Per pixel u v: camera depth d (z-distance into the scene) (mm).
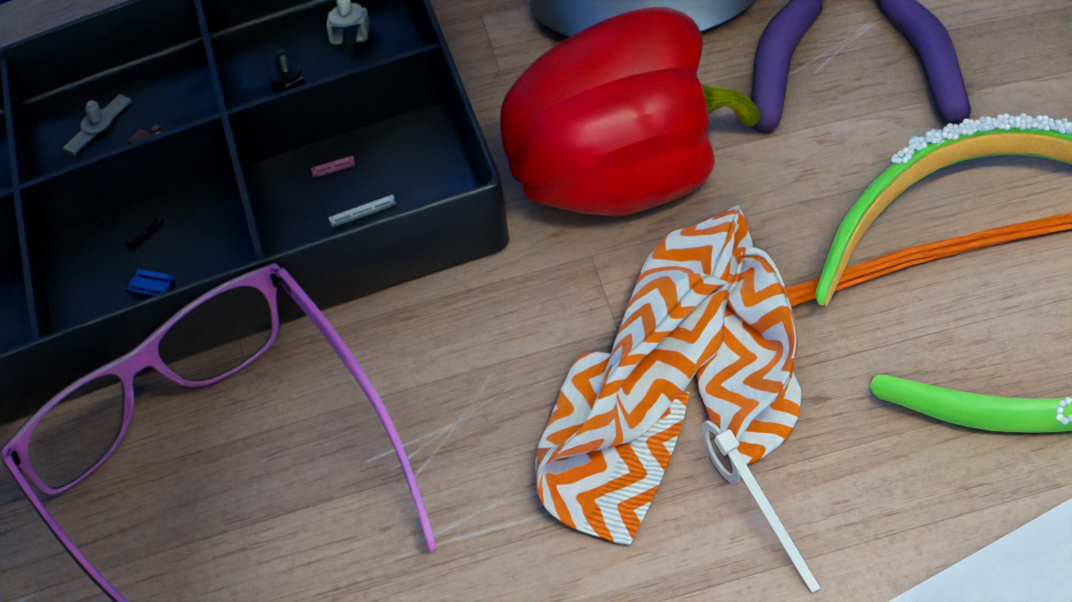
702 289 738
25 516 705
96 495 712
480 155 770
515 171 779
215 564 697
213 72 790
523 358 754
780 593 701
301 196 794
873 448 737
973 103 840
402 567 700
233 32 852
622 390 730
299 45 847
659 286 740
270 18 857
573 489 718
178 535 703
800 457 733
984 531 719
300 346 754
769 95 818
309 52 844
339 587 694
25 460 681
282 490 716
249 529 706
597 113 741
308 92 788
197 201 792
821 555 710
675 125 751
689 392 748
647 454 728
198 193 795
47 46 807
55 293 763
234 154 763
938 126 831
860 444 738
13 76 810
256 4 848
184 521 707
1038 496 728
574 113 740
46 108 825
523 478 723
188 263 773
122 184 779
